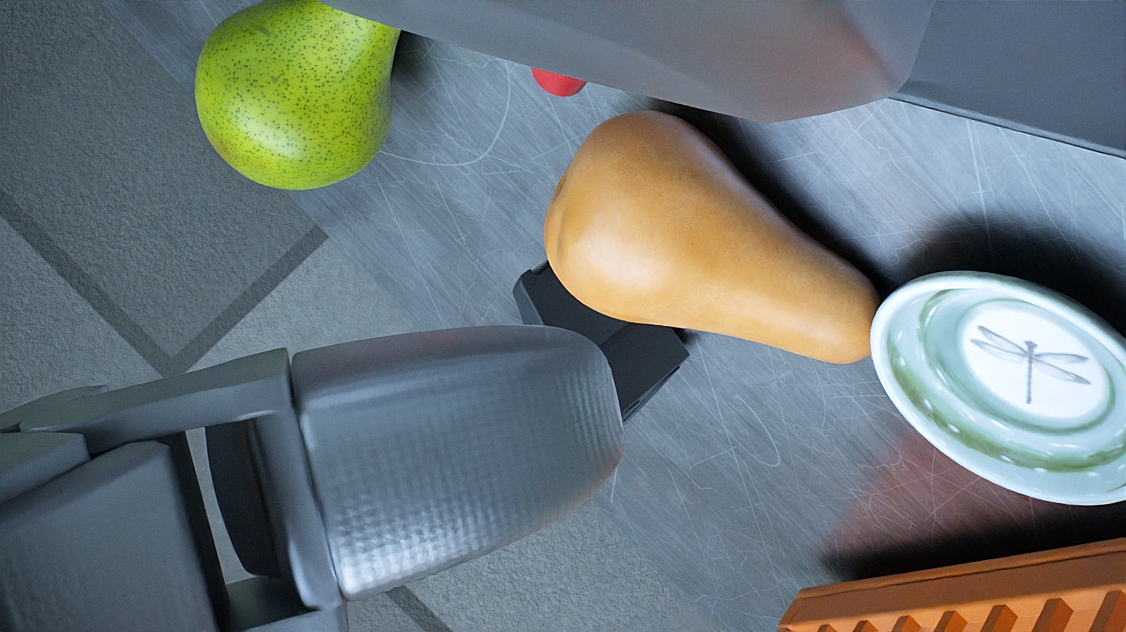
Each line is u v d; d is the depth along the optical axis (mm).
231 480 131
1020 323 388
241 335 641
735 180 409
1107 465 396
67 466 109
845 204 413
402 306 665
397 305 668
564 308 500
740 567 632
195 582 113
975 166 369
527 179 515
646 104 440
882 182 396
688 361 533
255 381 118
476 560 661
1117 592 406
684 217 393
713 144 413
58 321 602
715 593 671
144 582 108
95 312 611
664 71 125
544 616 669
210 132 477
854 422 491
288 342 651
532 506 127
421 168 560
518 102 484
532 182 514
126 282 622
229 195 660
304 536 121
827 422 502
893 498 510
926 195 389
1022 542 477
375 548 121
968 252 394
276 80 462
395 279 649
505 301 594
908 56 142
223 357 633
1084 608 424
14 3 638
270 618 122
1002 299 385
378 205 607
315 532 120
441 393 123
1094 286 372
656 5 104
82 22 651
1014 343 396
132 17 633
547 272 503
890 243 413
